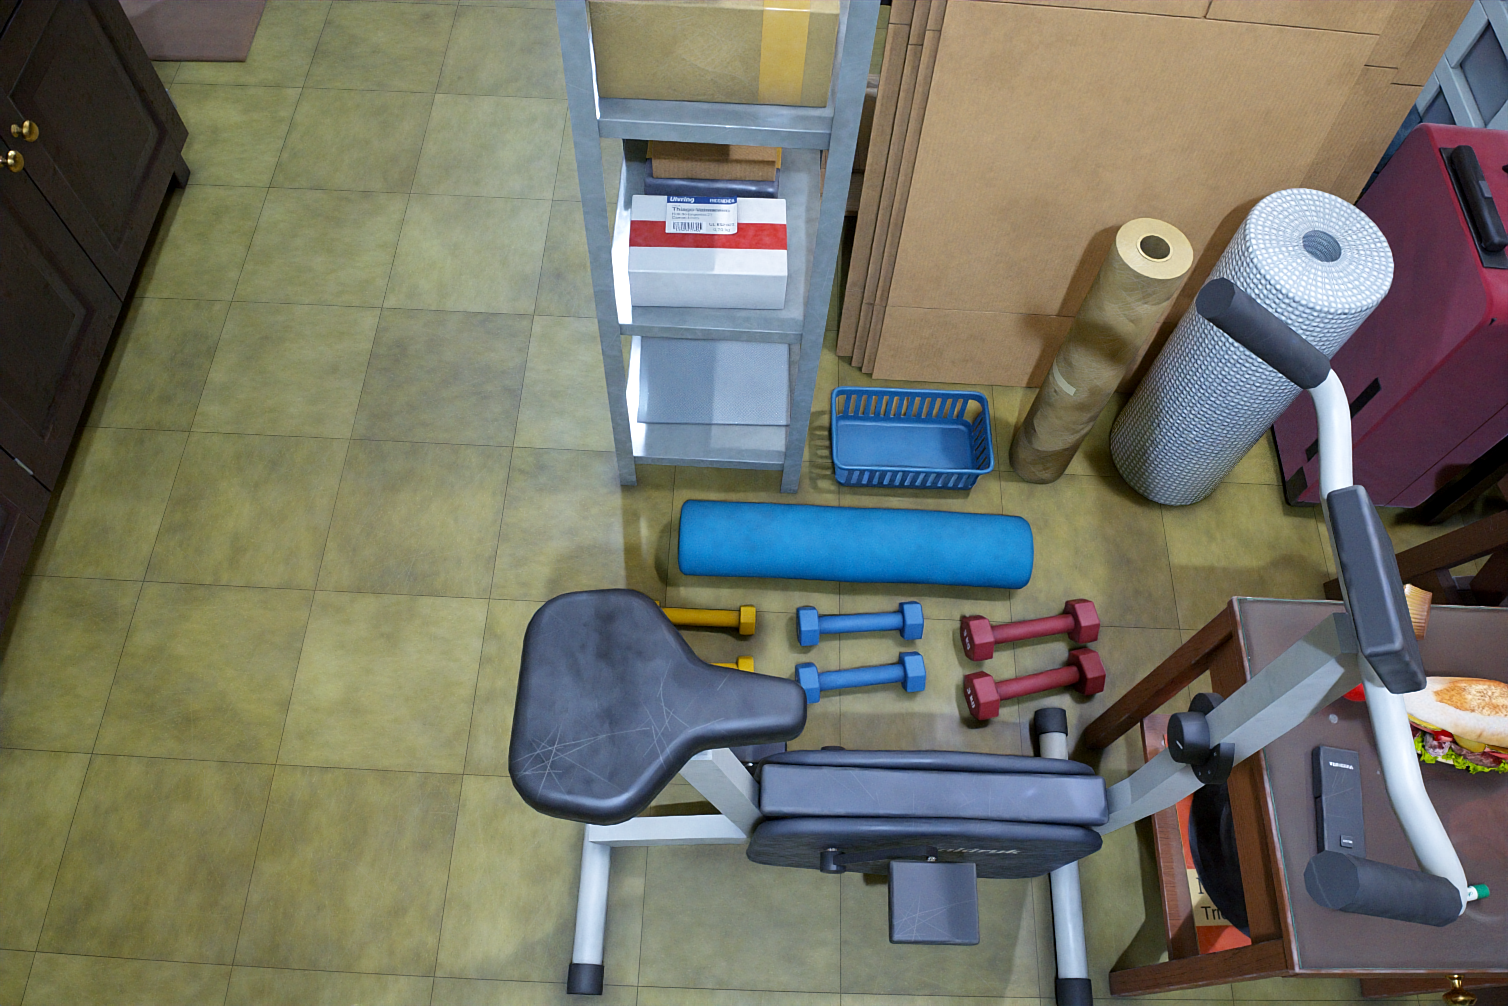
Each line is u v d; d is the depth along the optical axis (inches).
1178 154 64.81
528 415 79.00
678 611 71.00
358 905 62.89
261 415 77.90
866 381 81.85
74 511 73.62
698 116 47.22
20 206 64.85
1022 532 71.65
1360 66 59.53
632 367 76.68
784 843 53.20
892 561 70.95
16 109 63.85
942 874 49.67
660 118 47.05
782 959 62.75
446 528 74.48
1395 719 29.66
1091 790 51.89
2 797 64.50
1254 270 58.87
